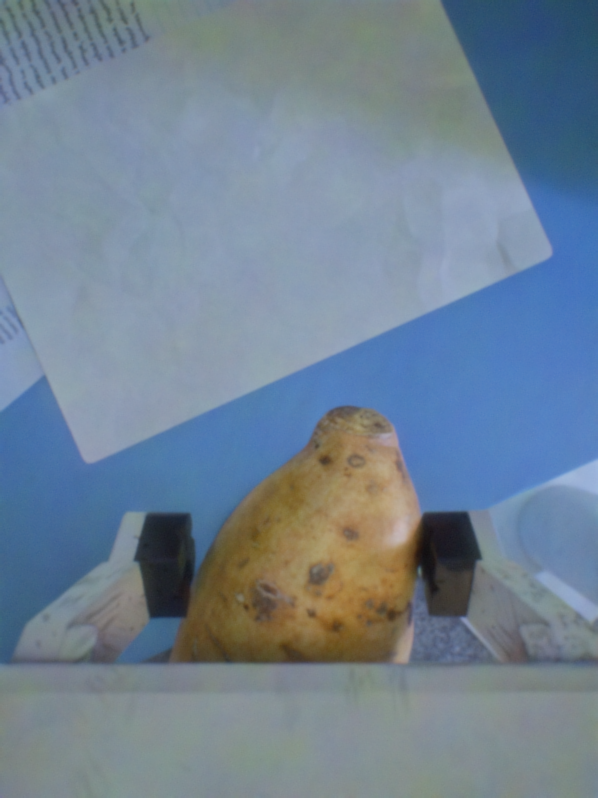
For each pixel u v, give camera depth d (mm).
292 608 139
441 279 395
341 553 141
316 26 396
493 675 108
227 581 147
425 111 395
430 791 92
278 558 142
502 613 137
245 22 397
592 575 835
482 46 396
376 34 395
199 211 396
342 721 101
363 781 94
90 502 398
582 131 394
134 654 397
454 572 142
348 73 395
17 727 101
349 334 395
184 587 149
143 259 397
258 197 396
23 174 398
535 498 1111
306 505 145
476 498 394
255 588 142
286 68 396
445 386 395
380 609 142
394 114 395
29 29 399
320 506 144
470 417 394
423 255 395
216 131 397
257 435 397
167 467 397
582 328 394
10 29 399
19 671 110
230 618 144
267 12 396
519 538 1127
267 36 396
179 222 396
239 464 397
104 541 398
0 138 399
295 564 141
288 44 396
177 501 397
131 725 101
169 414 397
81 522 398
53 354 398
